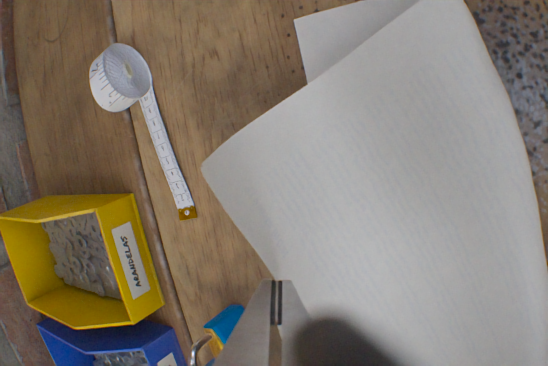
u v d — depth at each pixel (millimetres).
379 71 196
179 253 351
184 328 382
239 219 182
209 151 304
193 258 343
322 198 225
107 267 380
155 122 320
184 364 393
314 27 237
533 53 180
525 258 179
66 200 392
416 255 219
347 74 208
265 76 265
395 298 229
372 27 220
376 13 217
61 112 394
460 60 172
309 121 222
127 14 312
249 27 261
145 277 364
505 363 198
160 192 343
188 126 308
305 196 223
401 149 205
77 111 378
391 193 216
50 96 399
